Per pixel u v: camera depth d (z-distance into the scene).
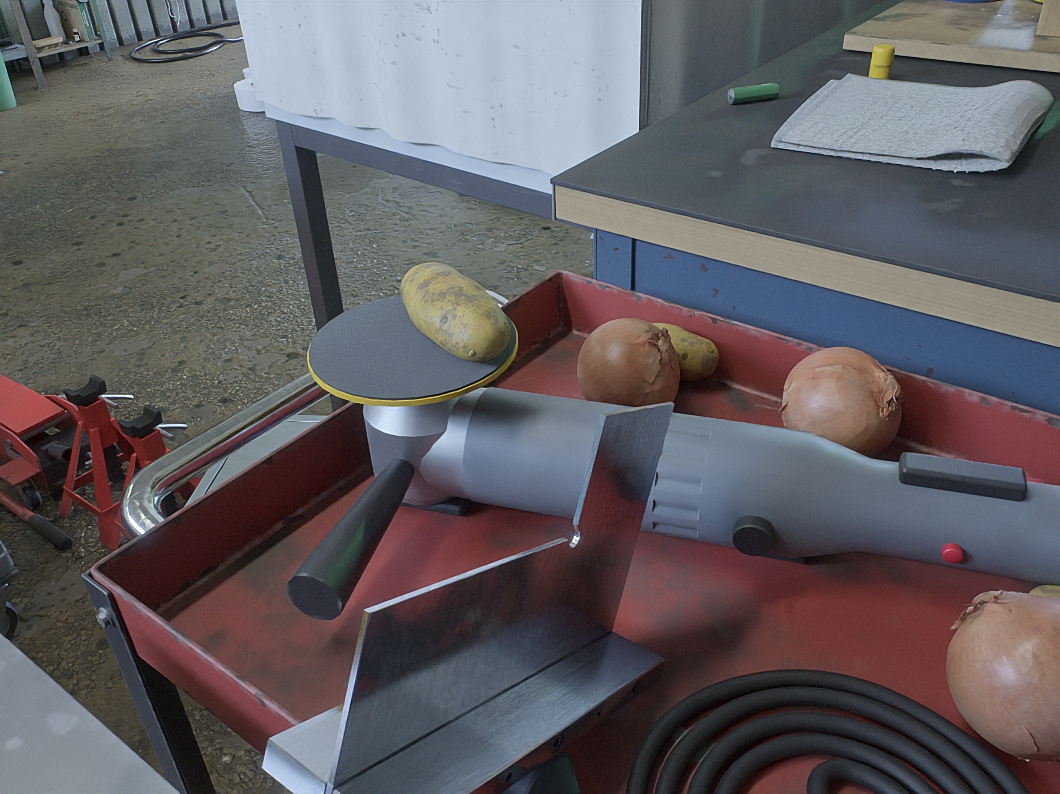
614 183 0.776
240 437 0.609
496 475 0.550
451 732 0.377
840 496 0.500
